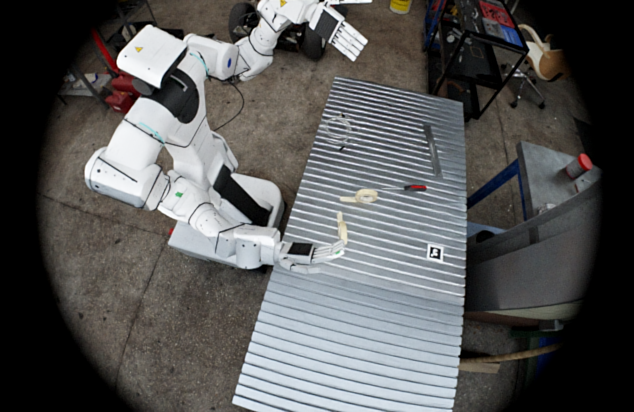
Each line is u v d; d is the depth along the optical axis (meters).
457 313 0.844
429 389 0.739
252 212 1.232
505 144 2.116
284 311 0.839
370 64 2.503
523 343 1.427
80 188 1.831
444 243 0.953
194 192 0.767
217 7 2.984
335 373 0.761
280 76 2.391
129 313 1.462
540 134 2.193
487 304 0.927
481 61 1.904
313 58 2.520
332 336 0.809
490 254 1.080
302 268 0.555
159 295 1.522
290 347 0.792
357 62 2.510
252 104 2.226
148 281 1.556
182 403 1.262
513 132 2.183
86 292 1.495
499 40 1.430
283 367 0.765
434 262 0.933
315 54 2.365
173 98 0.548
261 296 1.546
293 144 2.046
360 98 1.269
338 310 0.845
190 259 1.630
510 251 0.949
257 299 1.538
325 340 0.804
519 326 1.417
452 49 1.951
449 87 2.222
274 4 0.656
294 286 0.887
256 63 0.902
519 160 0.984
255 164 1.956
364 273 0.911
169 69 0.473
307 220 0.981
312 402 0.723
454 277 0.898
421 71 2.487
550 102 2.412
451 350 0.791
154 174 0.527
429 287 0.882
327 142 1.145
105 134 2.069
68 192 1.813
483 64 1.887
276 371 0.769
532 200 0.870
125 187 0.490
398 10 2.947
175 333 1.431
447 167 1.103
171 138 0.585
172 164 1.941
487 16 1.636
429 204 1.023
